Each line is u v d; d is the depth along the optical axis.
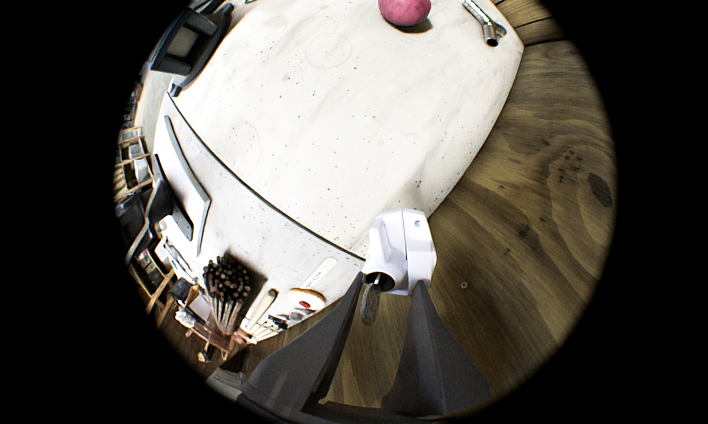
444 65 0.125
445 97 0.140
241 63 0.091
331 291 0.215
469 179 0.166
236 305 0.119
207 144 0.114
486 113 0.151
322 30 0.097
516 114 0.123
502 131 0.142
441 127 0.152
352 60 0.117
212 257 0.166
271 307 0.230
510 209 0.096
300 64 0.110
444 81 0.133
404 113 0.143
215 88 0.091
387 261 0.075
